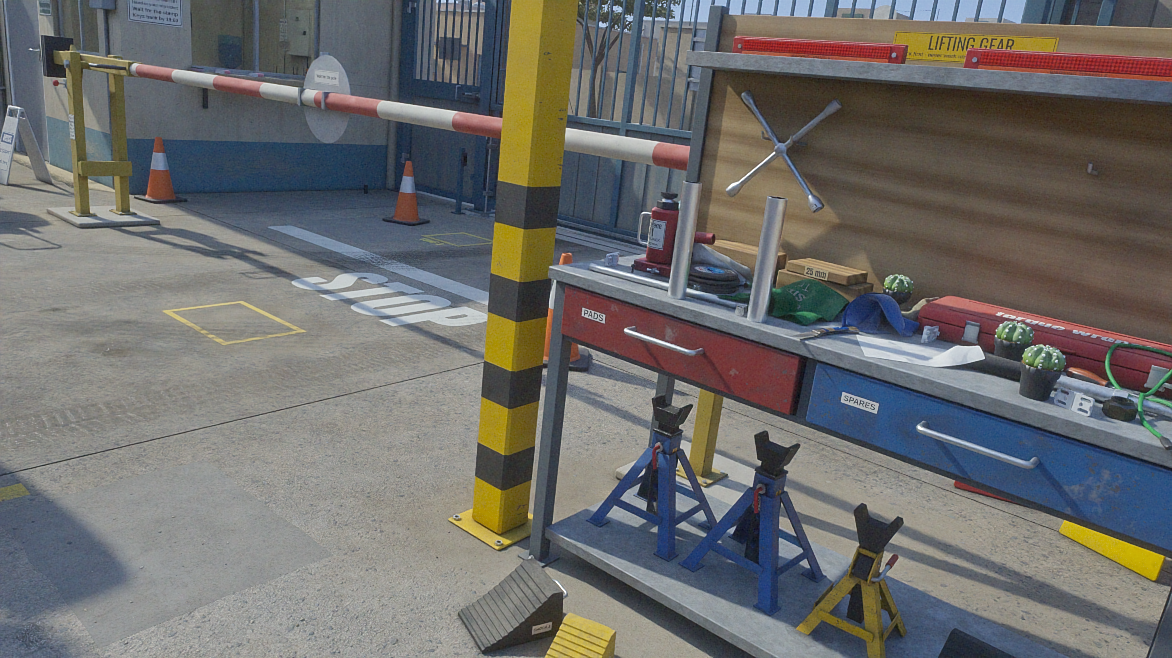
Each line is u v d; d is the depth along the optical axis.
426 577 2.081
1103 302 1.701
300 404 3.038
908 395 1.464
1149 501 1.248
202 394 3.031
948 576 2.353
